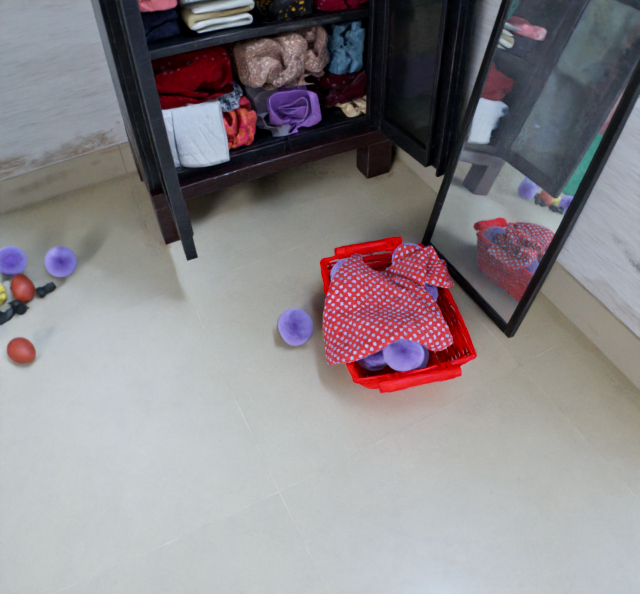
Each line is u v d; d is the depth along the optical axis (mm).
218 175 1368
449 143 1306
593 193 1062
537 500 934
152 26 1117
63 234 1452
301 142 1465
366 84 1531
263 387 1108
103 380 1106
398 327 1012
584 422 1051
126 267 1358
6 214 1519
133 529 880
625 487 945
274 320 1240
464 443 1021
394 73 1593
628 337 1092
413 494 946
